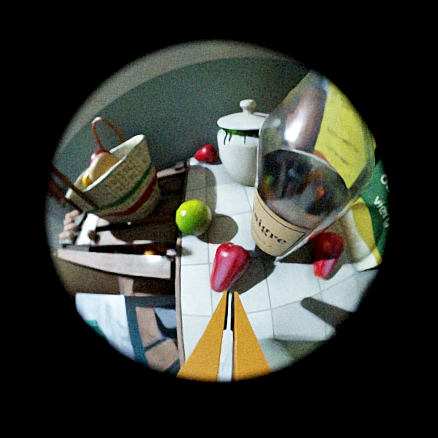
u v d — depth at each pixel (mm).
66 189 423
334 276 146
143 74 171
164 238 287
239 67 189
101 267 260
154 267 246
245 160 230
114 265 260
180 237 259
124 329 190
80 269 603
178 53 143
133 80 177
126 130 304
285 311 141
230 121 208
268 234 124
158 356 537
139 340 198
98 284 708
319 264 145
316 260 154
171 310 641
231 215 268
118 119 262
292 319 129
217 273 164
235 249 166
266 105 286
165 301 445
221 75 211
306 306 135
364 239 124
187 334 142
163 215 342
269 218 105
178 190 387
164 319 602
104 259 275
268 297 163
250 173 254
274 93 248
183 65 176
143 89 210
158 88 220
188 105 283
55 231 659
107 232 337
